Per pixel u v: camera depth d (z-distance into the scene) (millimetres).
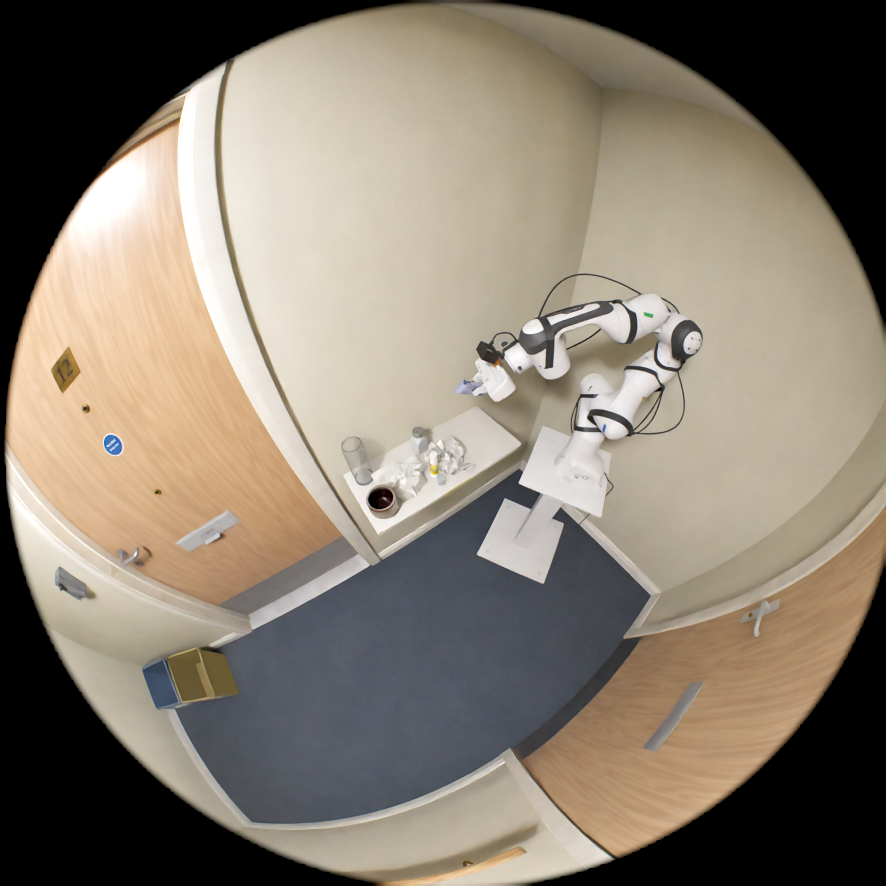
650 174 429
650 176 435
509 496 1839
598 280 886
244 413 597
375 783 575
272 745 606
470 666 1125
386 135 280
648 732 352
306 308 472
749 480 643
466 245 593
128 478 382
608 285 863
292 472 836
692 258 525
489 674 1092
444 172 408
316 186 302
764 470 570
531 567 1496
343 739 762
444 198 462
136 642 433
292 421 608
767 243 241
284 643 1098
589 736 545
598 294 923
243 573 942
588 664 1083
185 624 687
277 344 479
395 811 405
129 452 365
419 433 878
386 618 1286
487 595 1397
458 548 1588
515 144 404
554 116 342
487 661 1143
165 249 218
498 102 277
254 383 480
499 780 528
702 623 635
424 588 1417
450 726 884
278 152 203
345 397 692
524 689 1023
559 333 582
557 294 959
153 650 547
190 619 682
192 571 711
